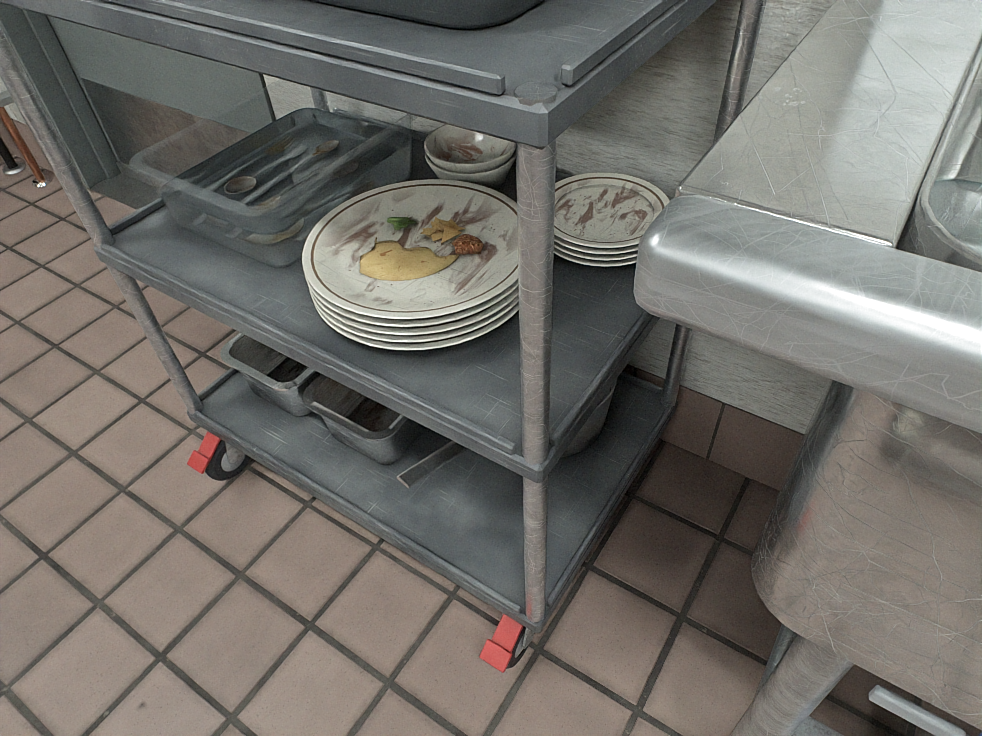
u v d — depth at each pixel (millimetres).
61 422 1379
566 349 736
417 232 808
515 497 1013
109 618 1080
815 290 237
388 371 725
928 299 225
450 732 940
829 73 358
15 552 1173
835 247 247
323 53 451
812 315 240
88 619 1080
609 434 1087
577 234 812
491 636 1030
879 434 316
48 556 1166
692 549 1114
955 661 377
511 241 776
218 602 1090
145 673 1018
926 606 363
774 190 283
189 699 987
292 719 961
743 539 1123
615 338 744
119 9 546
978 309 221
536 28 464
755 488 1190
